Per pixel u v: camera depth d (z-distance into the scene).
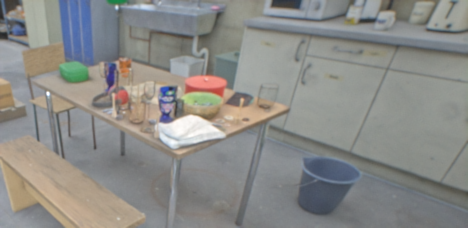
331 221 2.027
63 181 1.678
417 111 2.009
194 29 3.306
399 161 2.173
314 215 2.079
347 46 2.173
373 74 2.116
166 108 1.446
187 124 1.402
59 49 2.684
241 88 2.908
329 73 2.313
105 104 1.659
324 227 1.987
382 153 2.234
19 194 2.192
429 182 2.138
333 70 2.288
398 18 2.349
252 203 2.205
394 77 2.038
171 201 1.495
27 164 1.836
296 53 2.399
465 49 1.732
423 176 2.101
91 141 3.059
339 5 2.441
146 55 4.529
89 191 1.596
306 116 2.548
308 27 2.281
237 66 3.086
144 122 1.519
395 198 2.180
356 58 2.158
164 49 4.227
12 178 2.103
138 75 2.120
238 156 2.716
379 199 2.179
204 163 2.650
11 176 2.091
